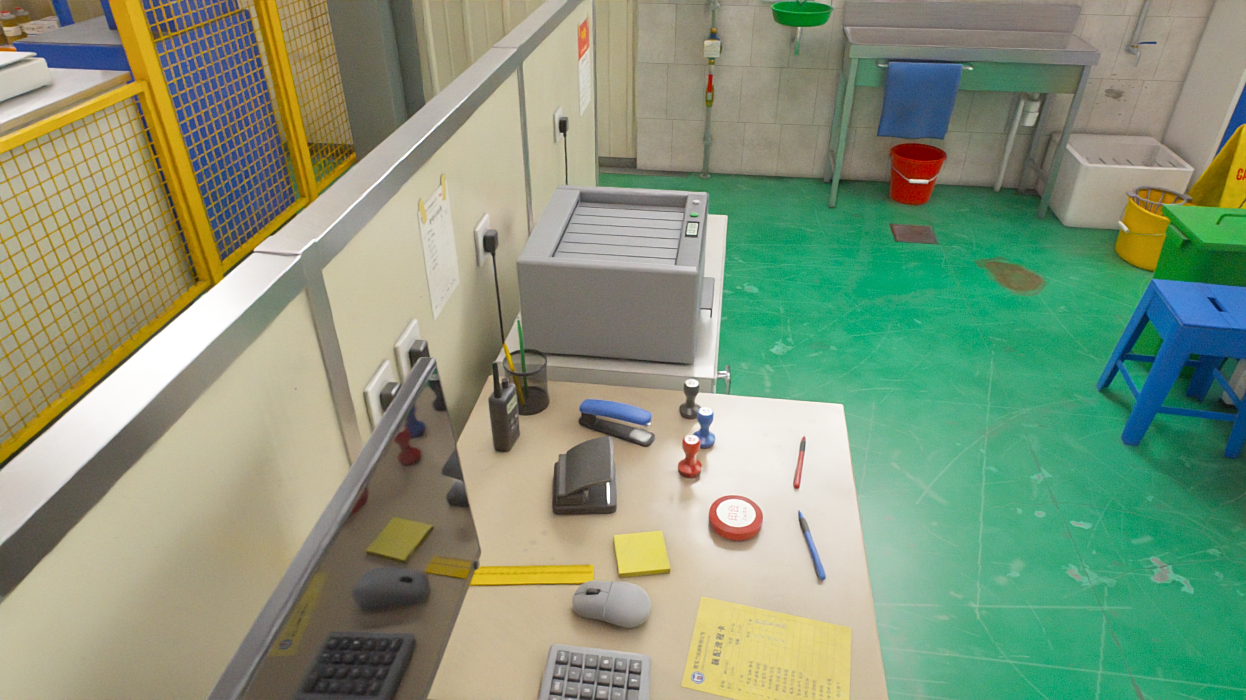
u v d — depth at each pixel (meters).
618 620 1.085
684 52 4.225
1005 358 2.988
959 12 3.915
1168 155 3.919
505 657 1.062
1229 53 3.623
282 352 0.933
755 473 1.362
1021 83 3.718
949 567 2.150
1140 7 3.823
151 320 2.967
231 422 0.844
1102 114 4.109
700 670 1.045
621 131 4.543
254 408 0.884
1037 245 3.786
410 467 0.833
